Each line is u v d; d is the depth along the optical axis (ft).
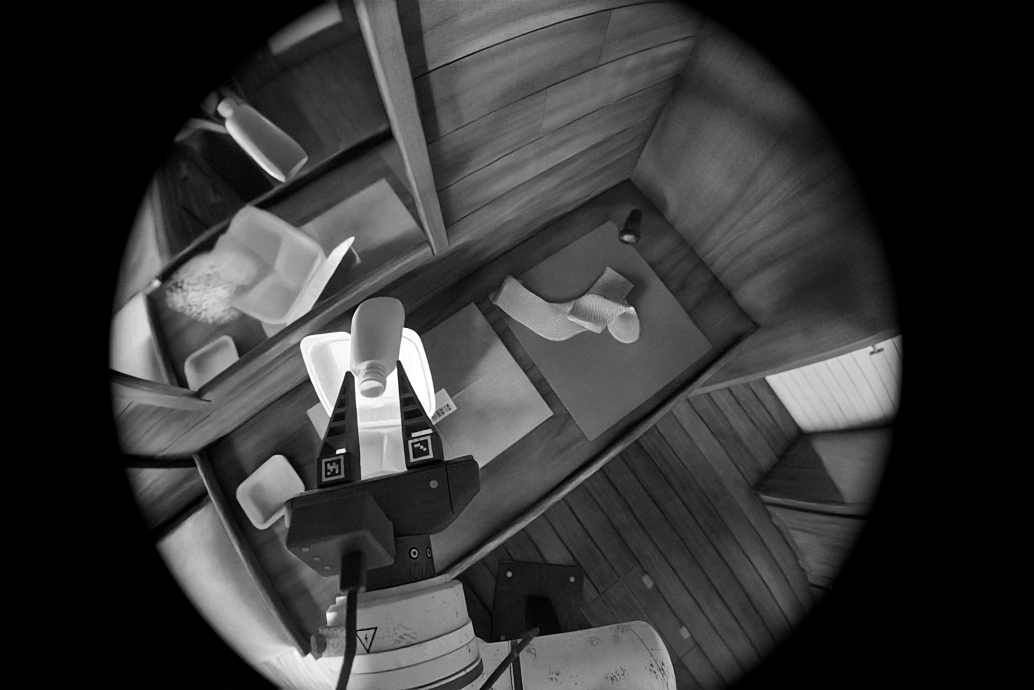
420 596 0.639
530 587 4.570
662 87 1.902
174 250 0.950
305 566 2.049
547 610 4.134
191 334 1.281
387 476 0.864
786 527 4.370
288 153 0.966
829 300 1.872
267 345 1.683
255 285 1.320
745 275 2.357
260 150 0.898
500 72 1.218
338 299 1.749
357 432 0.962
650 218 2.702
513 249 2.598
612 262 2.585
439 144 1.364
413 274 2.089
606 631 0.979
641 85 1.779
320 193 1.169
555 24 1.143
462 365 2.368
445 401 2.309
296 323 1.705
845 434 4.273
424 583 0.678
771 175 1.776
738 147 1.849
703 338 2.468
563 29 1.182
